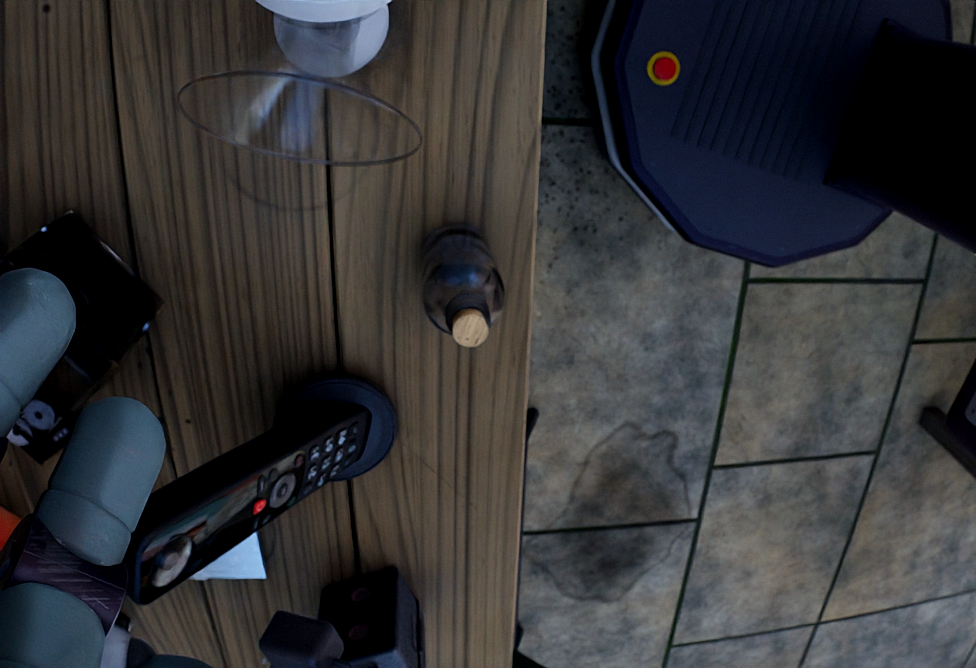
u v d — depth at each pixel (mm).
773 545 1760
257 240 391
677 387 1517
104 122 352
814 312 1485
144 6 329
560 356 1451
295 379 429
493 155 388
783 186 1084
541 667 951
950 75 850
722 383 1528
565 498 1602
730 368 1521
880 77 998
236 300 403
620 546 1685
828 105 1035
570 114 1253
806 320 1491
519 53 367
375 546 488
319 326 417
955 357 1594
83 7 325
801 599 1871
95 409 91
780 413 1584
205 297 399
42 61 332
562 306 1406
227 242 388
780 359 1523
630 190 1325
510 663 556
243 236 388
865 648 2031
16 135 346
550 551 1663
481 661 551
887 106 974
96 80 342
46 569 76
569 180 1303
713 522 1694
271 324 412
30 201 362
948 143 841
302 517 471
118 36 333
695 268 1407
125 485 88
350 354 426
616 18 972
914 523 1816
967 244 805
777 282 1449
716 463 1619
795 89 1020
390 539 487
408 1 349
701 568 1756
